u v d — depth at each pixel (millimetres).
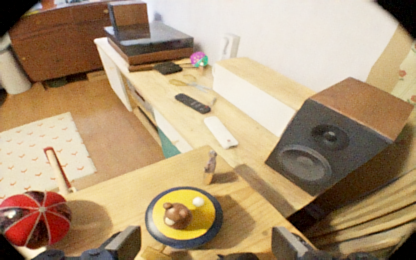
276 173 521
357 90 382
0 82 1490
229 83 708
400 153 514
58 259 72
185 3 986
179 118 667
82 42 1485
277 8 609
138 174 345
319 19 525
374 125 298
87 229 267
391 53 423
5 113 1411
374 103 350
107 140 1267
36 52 1343
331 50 547
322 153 378
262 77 635
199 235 218
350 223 559
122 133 1322
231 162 540
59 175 575
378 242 287
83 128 1336
